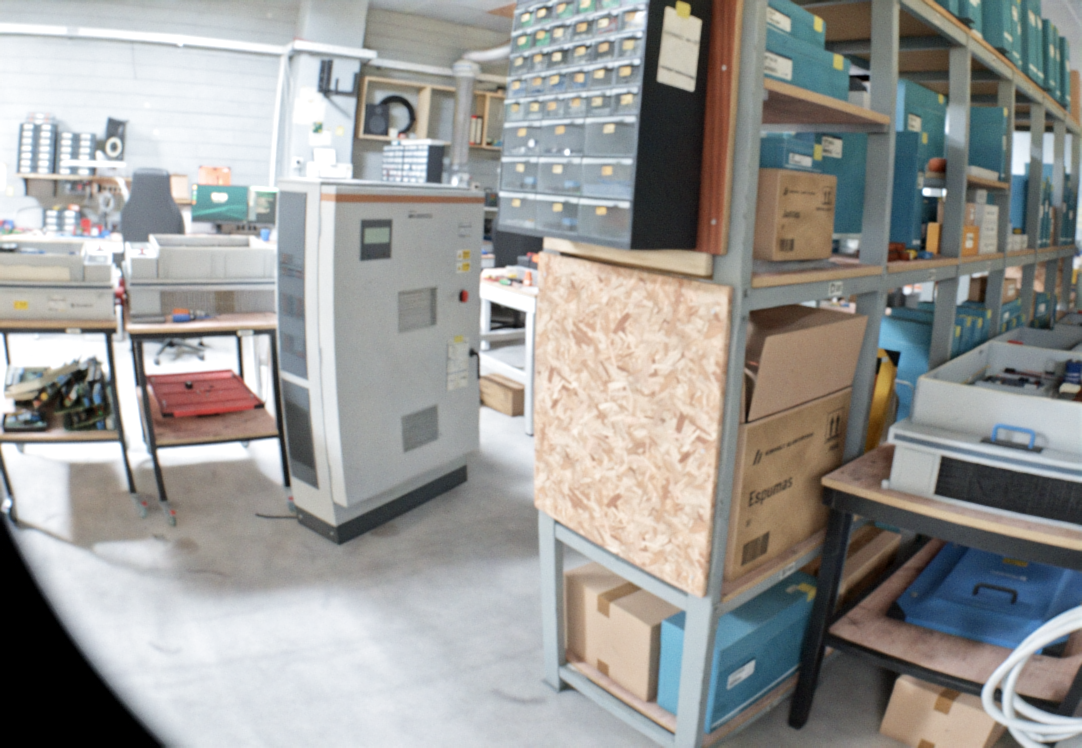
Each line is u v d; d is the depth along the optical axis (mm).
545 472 1476
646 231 1093
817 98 1288
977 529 1126
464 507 2596
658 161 1102
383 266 2238
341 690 1278
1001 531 1089
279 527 2061
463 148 6490
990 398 1221
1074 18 4724
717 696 1245
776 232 1270
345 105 5552
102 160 3814
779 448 1316
